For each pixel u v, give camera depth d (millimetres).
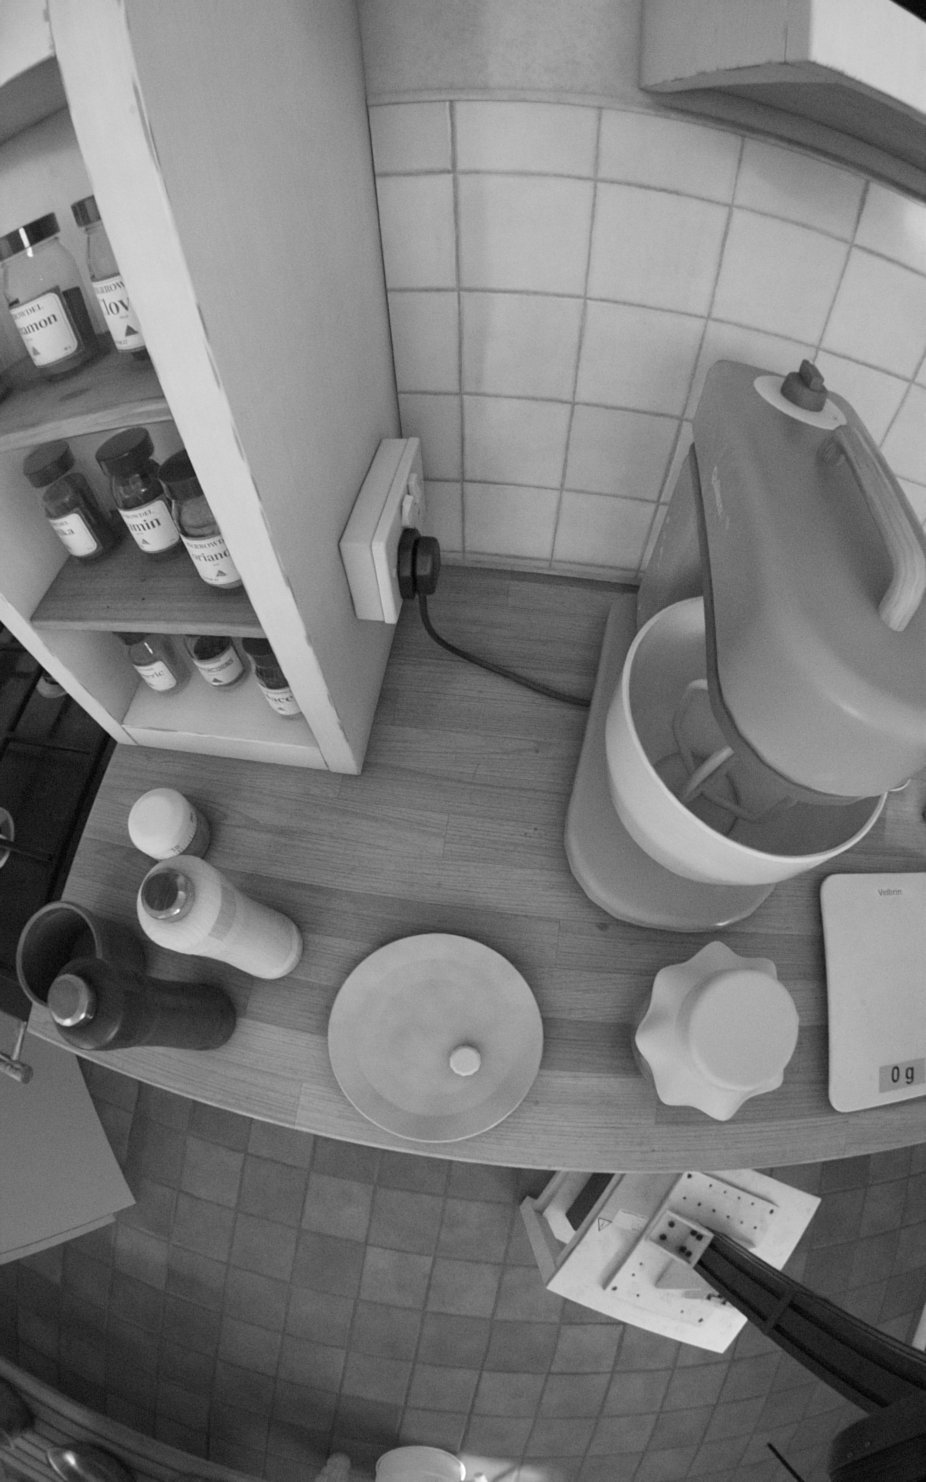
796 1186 946
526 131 235
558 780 515
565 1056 402
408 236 324
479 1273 930
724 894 419
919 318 264
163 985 336
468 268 344
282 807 515
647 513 537
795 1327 295
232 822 510
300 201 201
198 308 161
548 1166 360
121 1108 1122
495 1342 833
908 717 173
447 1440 675
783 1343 287
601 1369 767
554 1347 814
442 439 502
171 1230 972
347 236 270
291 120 160
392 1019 418
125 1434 497
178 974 443
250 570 294
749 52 60
